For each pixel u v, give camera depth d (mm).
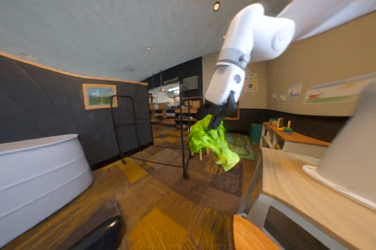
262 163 281
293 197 146
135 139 1755
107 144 1279
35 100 692
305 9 159
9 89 652
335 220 131
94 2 1058
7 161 496
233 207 628
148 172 1195
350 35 605
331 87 591
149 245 422
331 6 153
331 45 650
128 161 1438
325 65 641
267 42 137
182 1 1027
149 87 5033
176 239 438
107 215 551
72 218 567
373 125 148
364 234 127
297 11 162
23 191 528
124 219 531
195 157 1583
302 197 148
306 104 712
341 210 142
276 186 170
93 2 1060
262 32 131
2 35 1752
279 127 1044
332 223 127
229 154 205
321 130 603
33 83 689
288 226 488
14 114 660
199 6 1093
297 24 168
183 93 3726
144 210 629
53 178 576
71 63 2177
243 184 881
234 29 144
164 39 1976
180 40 2072
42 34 1546
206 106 275
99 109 1150
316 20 161
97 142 1135
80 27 1321
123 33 1479
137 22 1289
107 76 3734
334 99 571
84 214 571
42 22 1378
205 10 1153
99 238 122
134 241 438
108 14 1138
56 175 582
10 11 1371
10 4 1301
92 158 1047
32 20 1391
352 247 118
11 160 500
